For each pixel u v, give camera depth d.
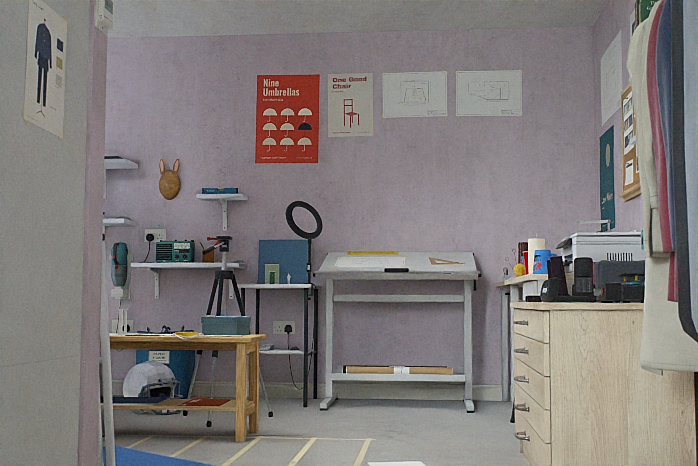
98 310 2.390
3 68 1.872
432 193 5.699
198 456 3.519
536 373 2.893
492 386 5.562
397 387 5.615
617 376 2.681
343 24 5.672
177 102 5.907
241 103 5.864
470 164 5.690
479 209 5.662
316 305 5.646
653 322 2.307
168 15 5.507
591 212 5.594
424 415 4.811
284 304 5.736
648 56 2.131
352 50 5.820
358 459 3.462
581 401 2.685
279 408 5.099
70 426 2.214
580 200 5.606
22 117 1.958
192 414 4.815
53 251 2.117
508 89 5.702
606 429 2.672
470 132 5.705
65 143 2.189
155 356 5.431
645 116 2.198
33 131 2.012
